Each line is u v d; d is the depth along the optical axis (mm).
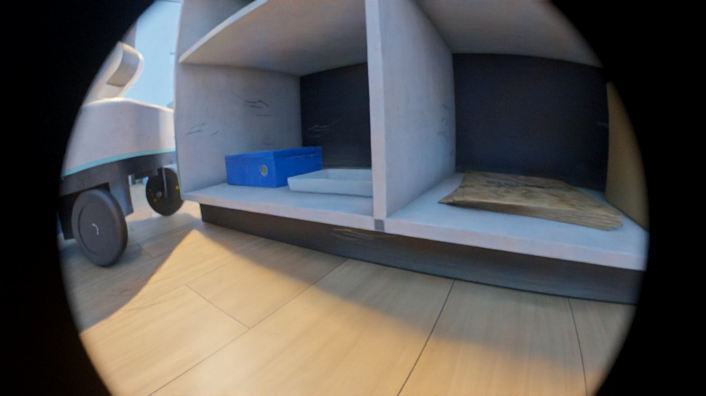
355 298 355
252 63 741
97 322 245
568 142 593
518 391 175
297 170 677
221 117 747
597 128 520
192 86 626
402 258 420
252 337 276
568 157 606
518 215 352
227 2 618
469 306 316
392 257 429
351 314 321
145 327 264
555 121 598
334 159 1049
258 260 477
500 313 292
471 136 760
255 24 454
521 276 325
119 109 380
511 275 333
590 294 267
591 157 559
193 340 258
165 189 771
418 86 425
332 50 711
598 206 320
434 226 326
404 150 391
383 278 404
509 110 669
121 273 401
